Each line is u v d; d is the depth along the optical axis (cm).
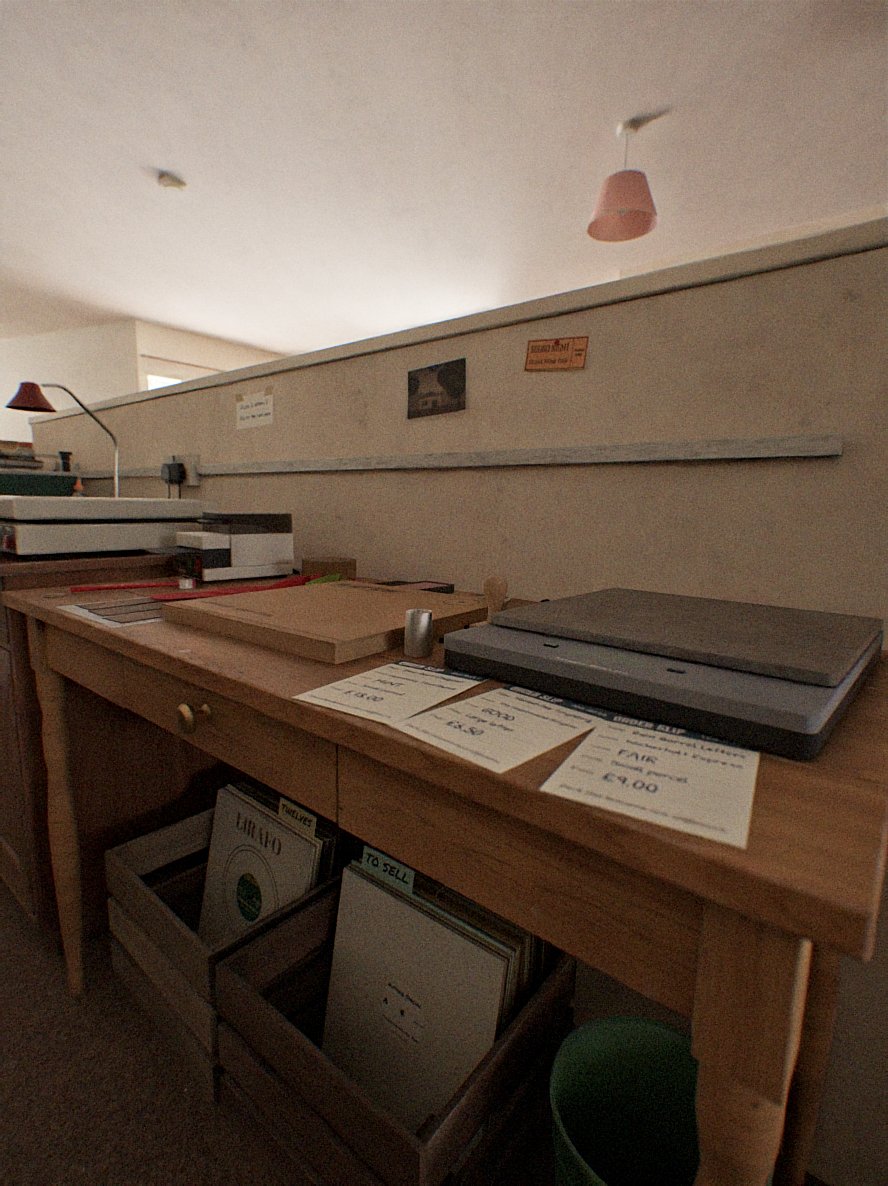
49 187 310.5
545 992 80.1
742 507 79.3
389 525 122.1
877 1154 76.9
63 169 293.1
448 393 108.7
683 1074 73.9
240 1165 82.3
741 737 40.1
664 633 54.9
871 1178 77.7
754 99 233.2
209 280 438.7
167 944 94.5
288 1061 74.1
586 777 35.1
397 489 119.6
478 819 41.6
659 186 297.9
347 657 59.9
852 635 55.7
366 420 123.3
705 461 81.6
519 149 269.2
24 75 227.9
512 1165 77.9
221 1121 88.1
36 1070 95.3
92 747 119.1
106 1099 90.9
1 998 108.8
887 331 67.7
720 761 37.7
